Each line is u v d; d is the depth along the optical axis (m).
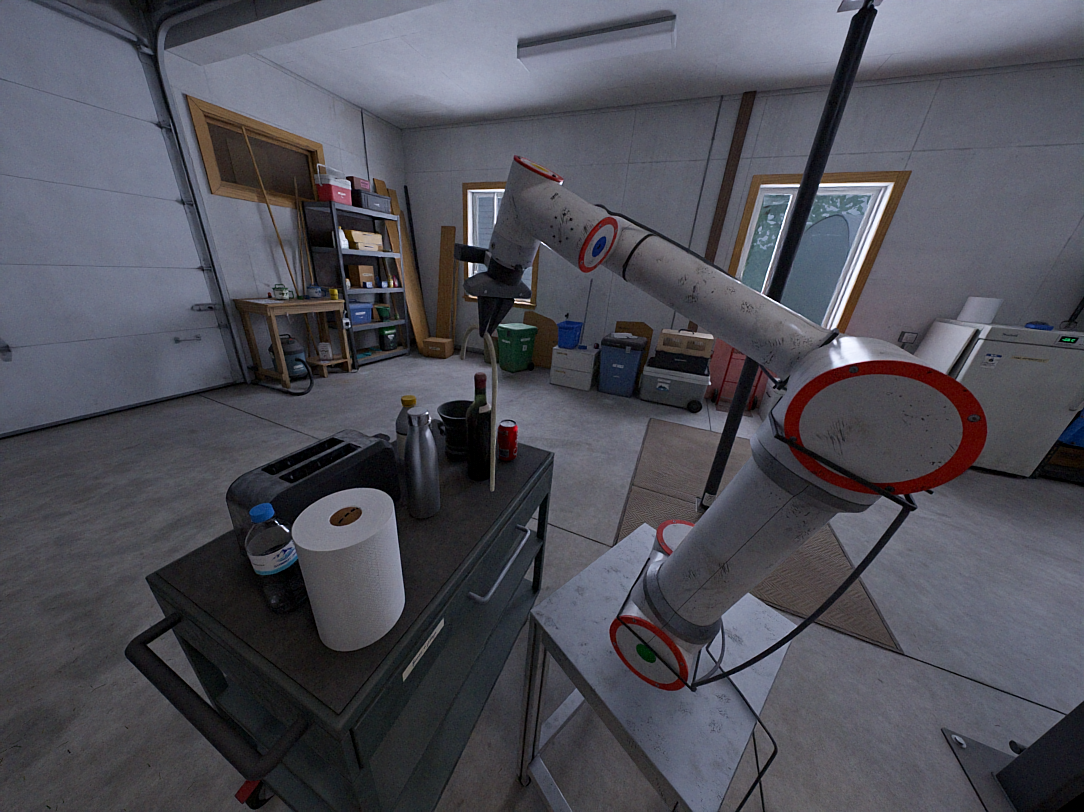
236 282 3.291
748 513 0.361
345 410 3.052
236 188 3.140
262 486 0.564
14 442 2.242
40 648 1.147
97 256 2.460
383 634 0.519
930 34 2.262
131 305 2.662
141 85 2.482
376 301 4.792
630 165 3.678
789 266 1.536
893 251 3.069
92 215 2.402
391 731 0.683
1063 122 2.491
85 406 2.555
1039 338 2.413
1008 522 2.183
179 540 1.600
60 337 2.387
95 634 1.199
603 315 4.322
